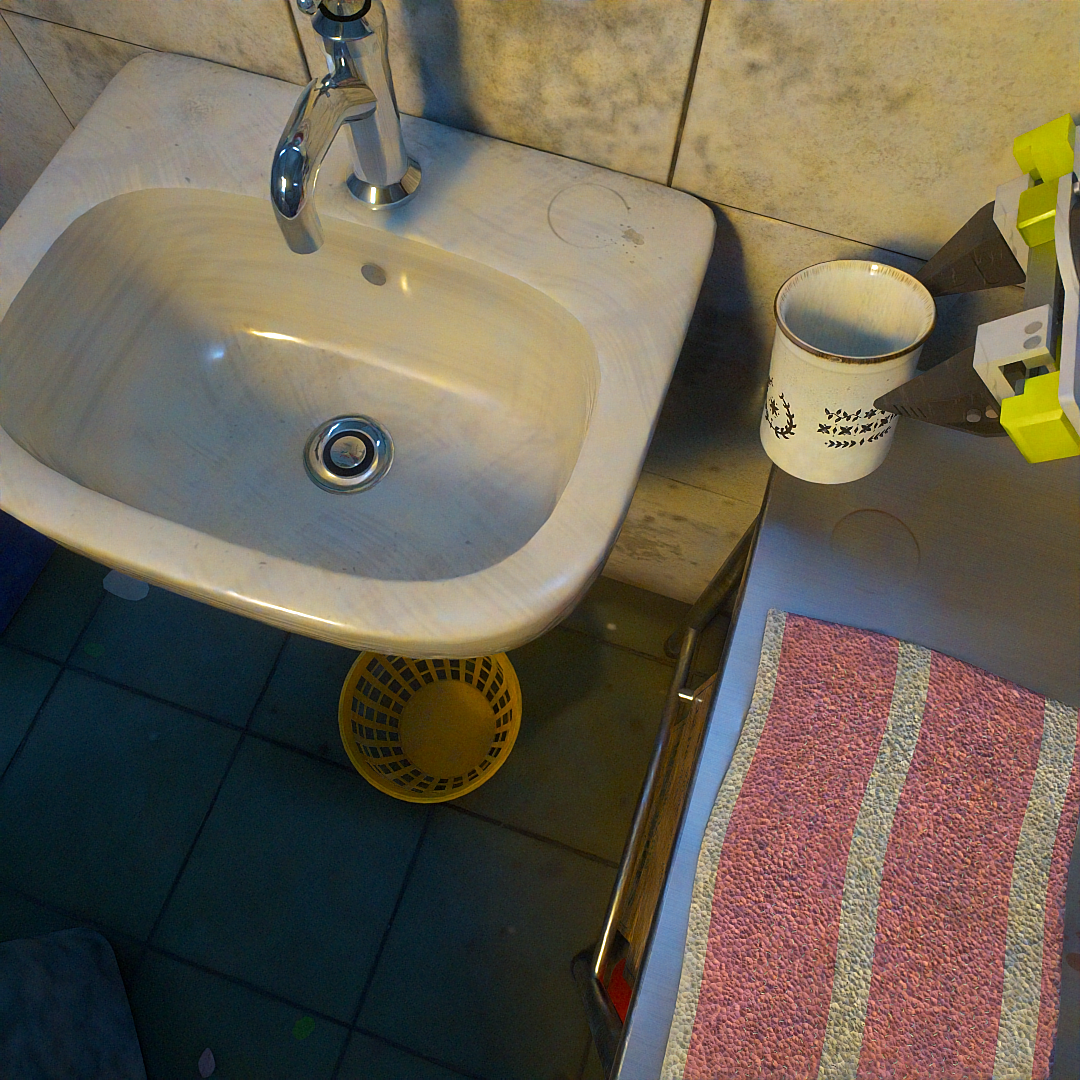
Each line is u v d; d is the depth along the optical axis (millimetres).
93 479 518
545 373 544
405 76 500
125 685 1192
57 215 489
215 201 511
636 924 905
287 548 556
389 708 1136
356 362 608
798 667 464
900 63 393
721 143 469
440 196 498
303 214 402
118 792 1136
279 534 561
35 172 740
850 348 447
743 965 409
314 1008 1046
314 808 1134
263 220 518
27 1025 815
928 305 385
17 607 1221
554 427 568
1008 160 420
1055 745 450
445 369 594
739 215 515
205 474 577
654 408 448
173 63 534
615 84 457
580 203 498
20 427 466
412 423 597
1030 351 309
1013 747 451
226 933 1075
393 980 1060
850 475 437
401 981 1059
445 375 597
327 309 584
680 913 422
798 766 444
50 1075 816
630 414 446
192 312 590
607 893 1101
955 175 438
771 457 456
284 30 498
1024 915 419
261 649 1212
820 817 436
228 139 512
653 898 848
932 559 494
